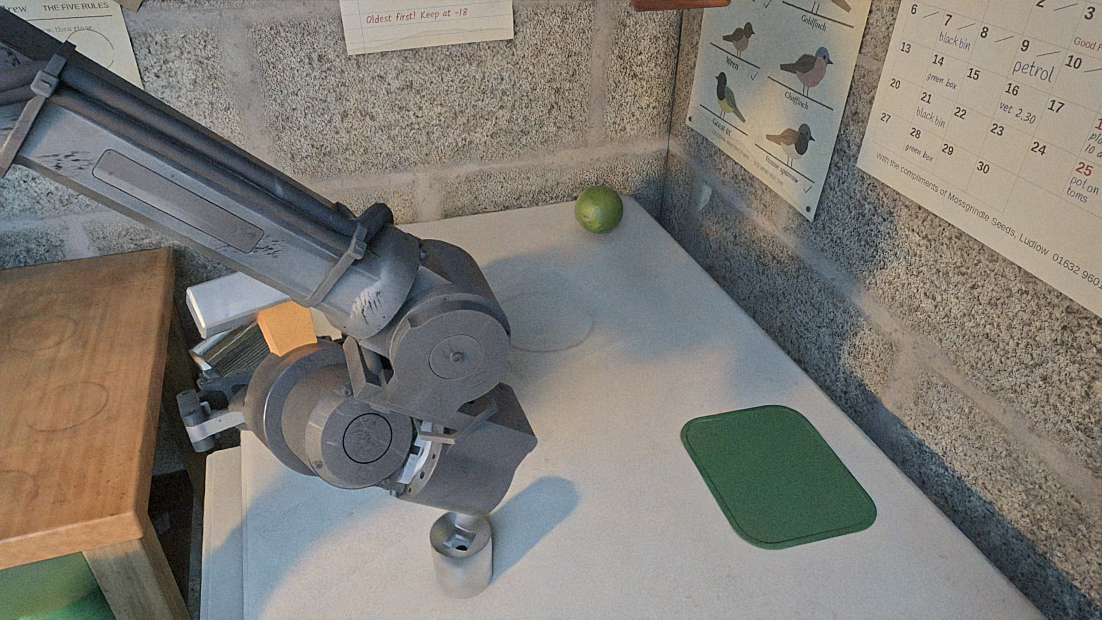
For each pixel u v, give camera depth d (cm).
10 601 68.5
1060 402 59.4
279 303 43.4
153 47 86.1
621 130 110.9
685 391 74.9
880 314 76.9
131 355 77.0
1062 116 54.9
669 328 83.7
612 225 99.0
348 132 98.3
